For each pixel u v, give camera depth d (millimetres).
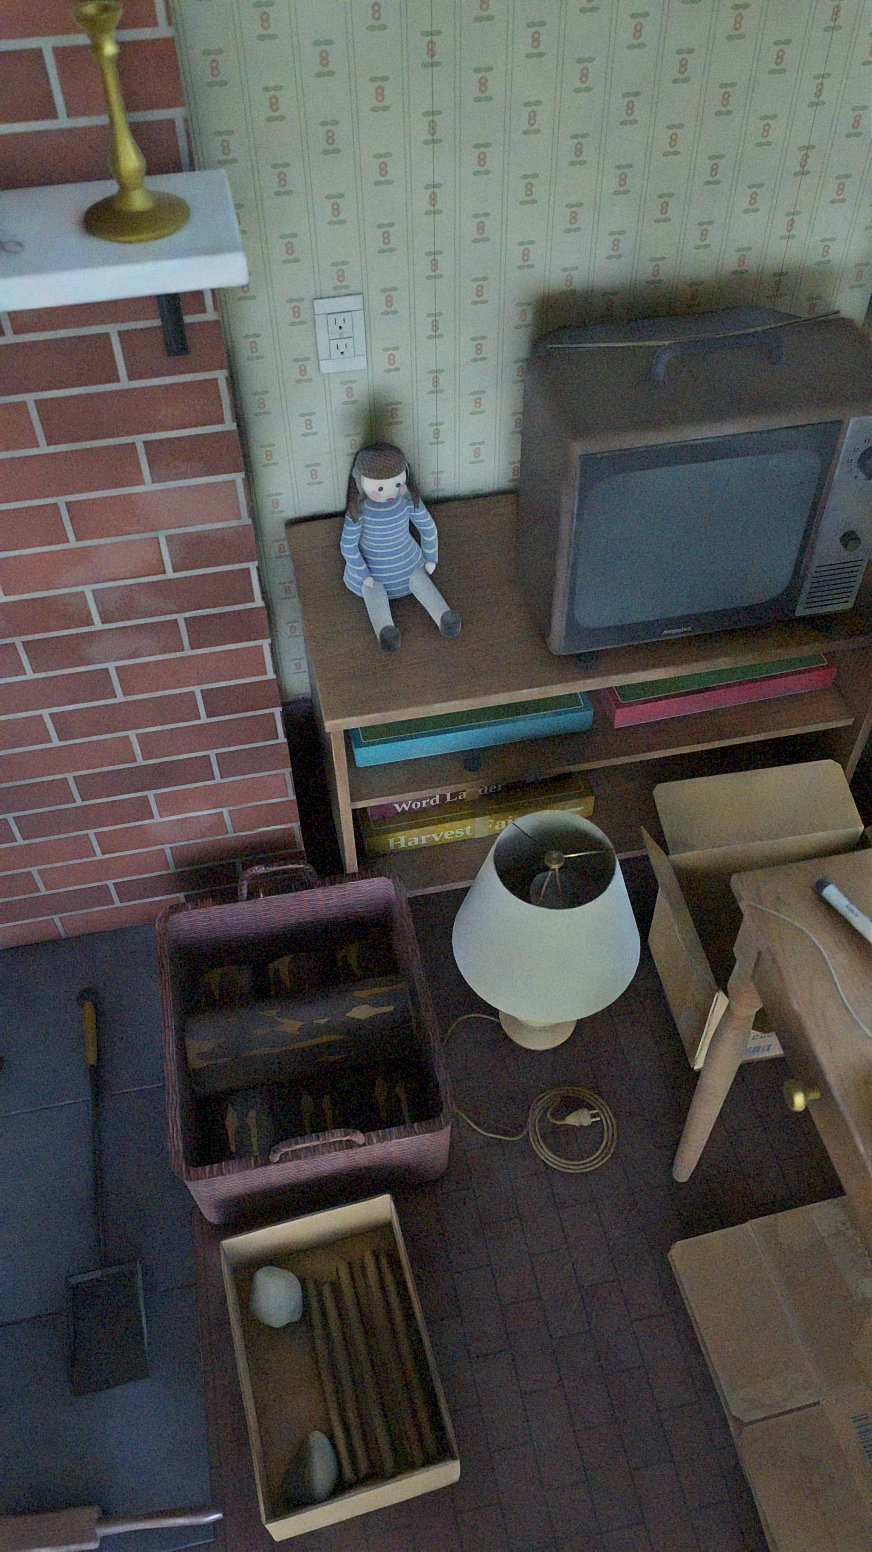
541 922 1561
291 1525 1400
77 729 1679
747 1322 1587
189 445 1380
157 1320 1620
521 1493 1484
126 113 1107
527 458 1590
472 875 1970
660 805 1868
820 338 1538
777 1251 1651
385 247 1610
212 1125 1745
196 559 1503
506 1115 1815
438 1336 1607
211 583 1536
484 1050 1888
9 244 1055
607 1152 1774
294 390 1741
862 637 1697
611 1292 1642
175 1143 1584
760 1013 1604
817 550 1591
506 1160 1768
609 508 1453
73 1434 1529
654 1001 1942
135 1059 1879
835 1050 1094
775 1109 1816
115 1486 1490
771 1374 1543
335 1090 1759
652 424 1412
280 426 1781
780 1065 1864
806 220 1708
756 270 1751
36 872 1893
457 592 1771
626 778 2106
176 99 1107
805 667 1902
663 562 1532
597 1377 1571
